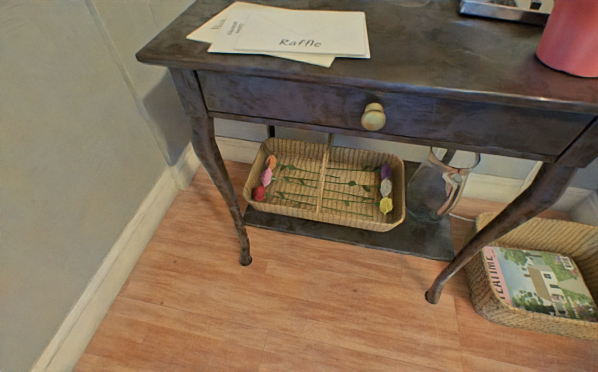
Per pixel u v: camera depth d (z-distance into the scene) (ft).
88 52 2.105
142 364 2.373
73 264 2.263
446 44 1.258
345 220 2.281
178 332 2.522
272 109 1.380
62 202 2.090
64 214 2.120
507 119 1.176
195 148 1.654
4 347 1.855
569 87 1.050
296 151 2.859
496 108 1.150
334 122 1.363
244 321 2.575
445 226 2.401
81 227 2.282
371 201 2.538
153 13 2.569
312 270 2.867
